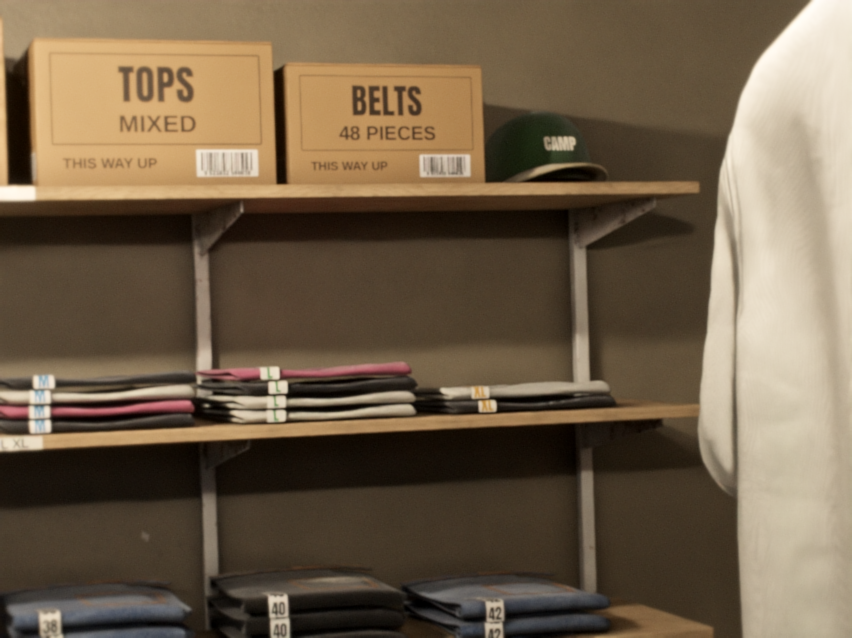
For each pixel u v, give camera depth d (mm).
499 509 3220
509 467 3227
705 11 3349
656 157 3317
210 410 2901
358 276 3150
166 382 2684
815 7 908
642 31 3312
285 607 2718
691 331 3333
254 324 3095
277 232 3109
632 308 3300
